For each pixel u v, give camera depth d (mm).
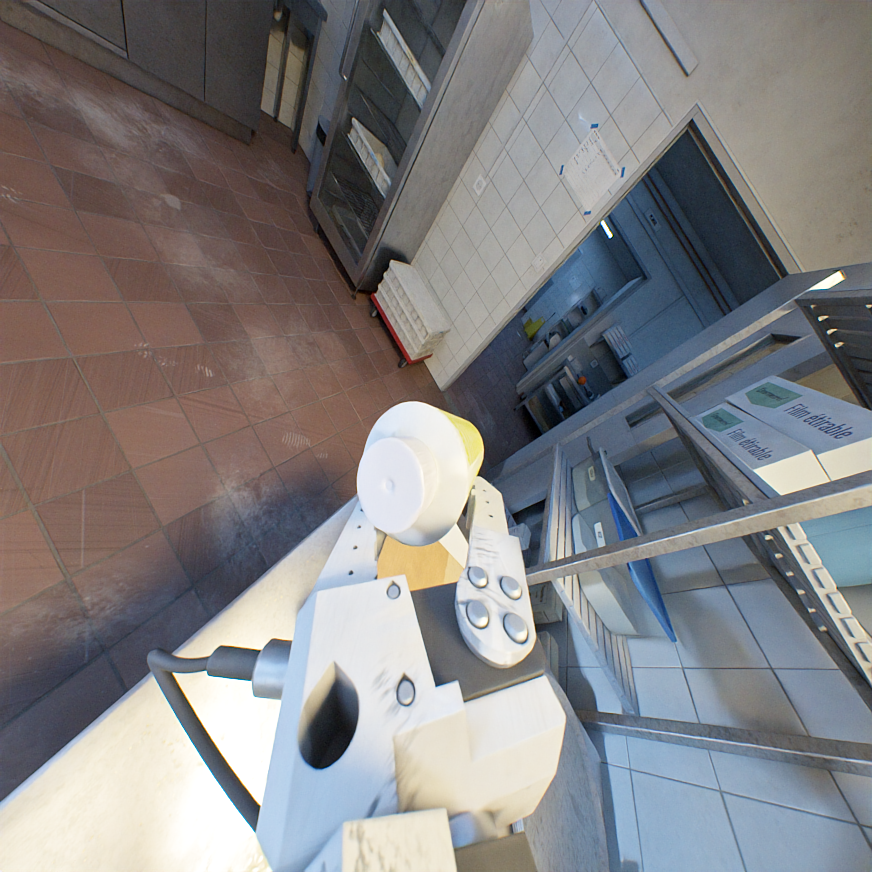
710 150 1276
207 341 1194
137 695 212
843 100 1056
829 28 1030
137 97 1486
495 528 104
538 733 52
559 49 1440
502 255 1907
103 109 1310
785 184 1184
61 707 614
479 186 1852
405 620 63
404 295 1969
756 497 382
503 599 66
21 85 1097
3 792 536
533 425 4295
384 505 83
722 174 1288
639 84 1331
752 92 1162
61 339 868
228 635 262
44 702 602
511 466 2089
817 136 1108
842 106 1060
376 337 2165
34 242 920
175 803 204
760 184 1220
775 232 1235
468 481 98
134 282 1087
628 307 3313
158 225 1260
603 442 1297
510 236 1844
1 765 544
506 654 56
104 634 694
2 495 674
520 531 1094
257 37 1624
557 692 551
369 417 1720
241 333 1329
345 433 1529
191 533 892
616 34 1325
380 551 420
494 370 4050
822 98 1078
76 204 1057
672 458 1167
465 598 66
